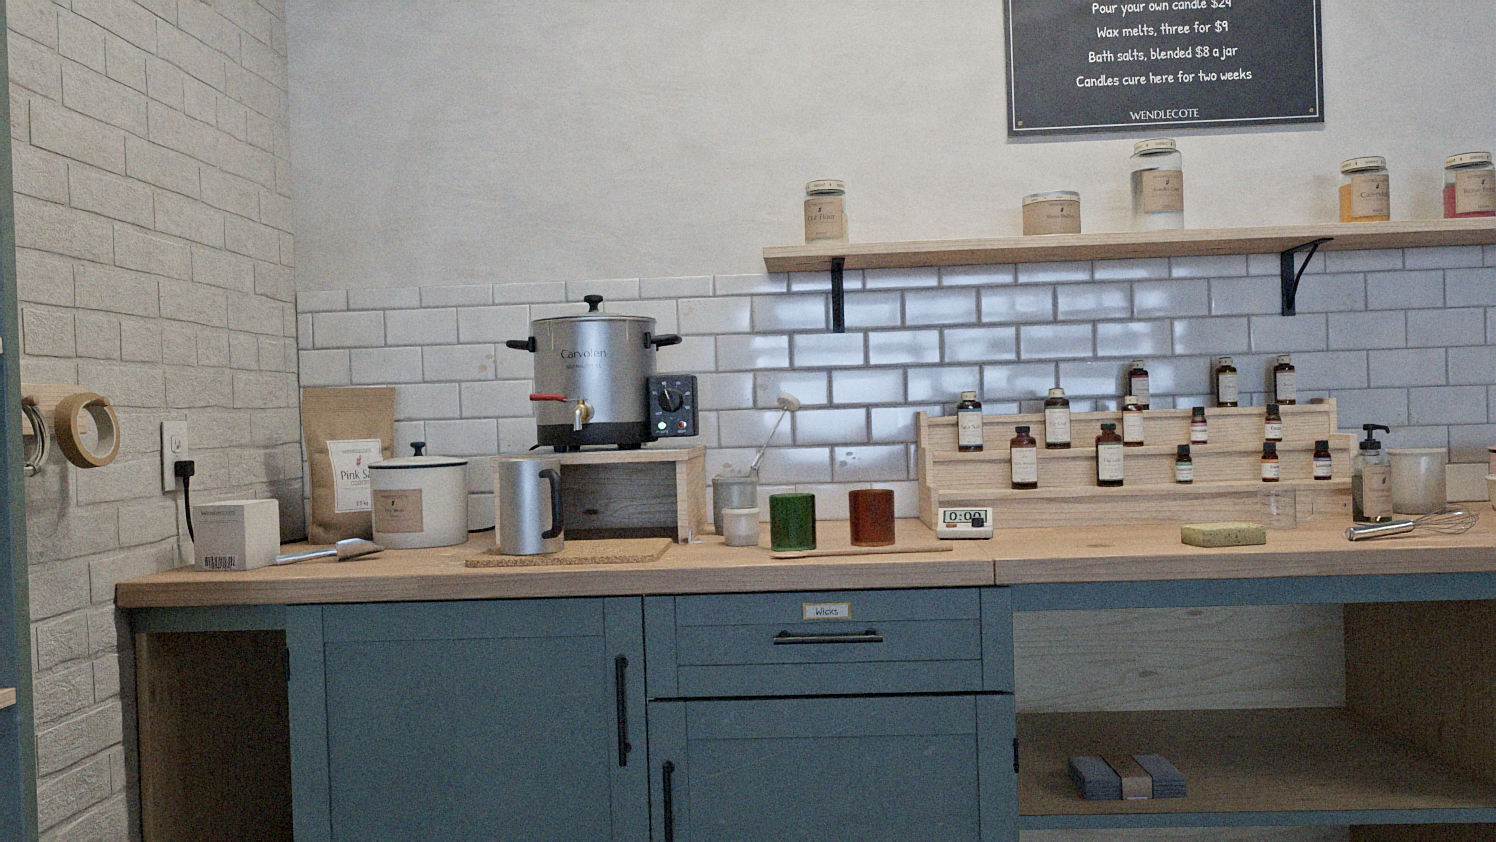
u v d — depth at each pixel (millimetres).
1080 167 2256
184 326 1919
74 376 1630
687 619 1679
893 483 2272
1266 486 1998
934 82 2268
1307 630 2216
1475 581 1641
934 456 2103
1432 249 2217
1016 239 2049
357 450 2182
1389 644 2036
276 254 2254
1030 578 1635
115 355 1724
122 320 1748
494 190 2313
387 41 2321
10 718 1094
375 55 2322
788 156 2284
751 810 1684
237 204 2107
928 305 2265
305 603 1723
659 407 2006
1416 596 1645
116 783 1691
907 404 2271
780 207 2286
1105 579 1630
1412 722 1965
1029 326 2256
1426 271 2218
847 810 1677
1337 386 2228
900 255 2095
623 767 1686
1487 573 1640
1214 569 1622
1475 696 1772
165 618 1735
